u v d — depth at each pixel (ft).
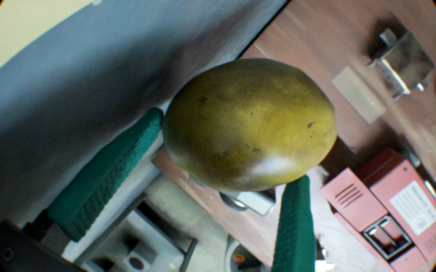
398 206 0.748
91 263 2.754
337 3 0.738
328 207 0.967
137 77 0.295
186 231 4.324
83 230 0.272
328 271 1.067
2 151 0.166
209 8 0.308
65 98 0.196
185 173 1.072
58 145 0.249
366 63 0.774
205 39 0.403
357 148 0.869
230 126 0.292
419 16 0.677
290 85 0.297
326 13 0.756
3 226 0.172
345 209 0.797
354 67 0.788
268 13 0.697
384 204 0.760
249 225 1.081
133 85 0.304
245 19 0.523
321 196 0.960
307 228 0.314
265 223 1.059
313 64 0.817
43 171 0.261
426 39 0.694
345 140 0.870
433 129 0.777
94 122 0.289
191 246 4.101
